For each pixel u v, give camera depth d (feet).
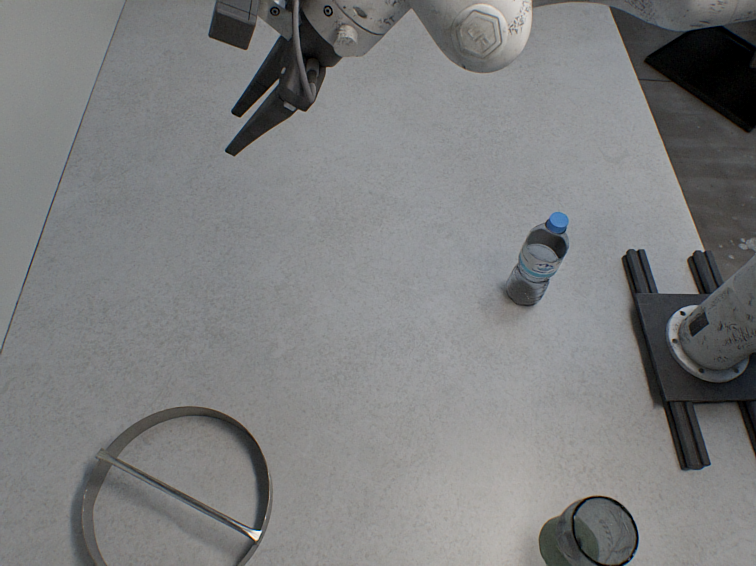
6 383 2.652
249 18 1.355
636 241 3.317
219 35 1.376
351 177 3.441
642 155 3.691
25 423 2.561
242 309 2.933
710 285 3.065
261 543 2.366
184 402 2.660
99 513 2.385
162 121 3.594
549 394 2.789
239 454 2.551
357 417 2.673
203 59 3.925
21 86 2.873
